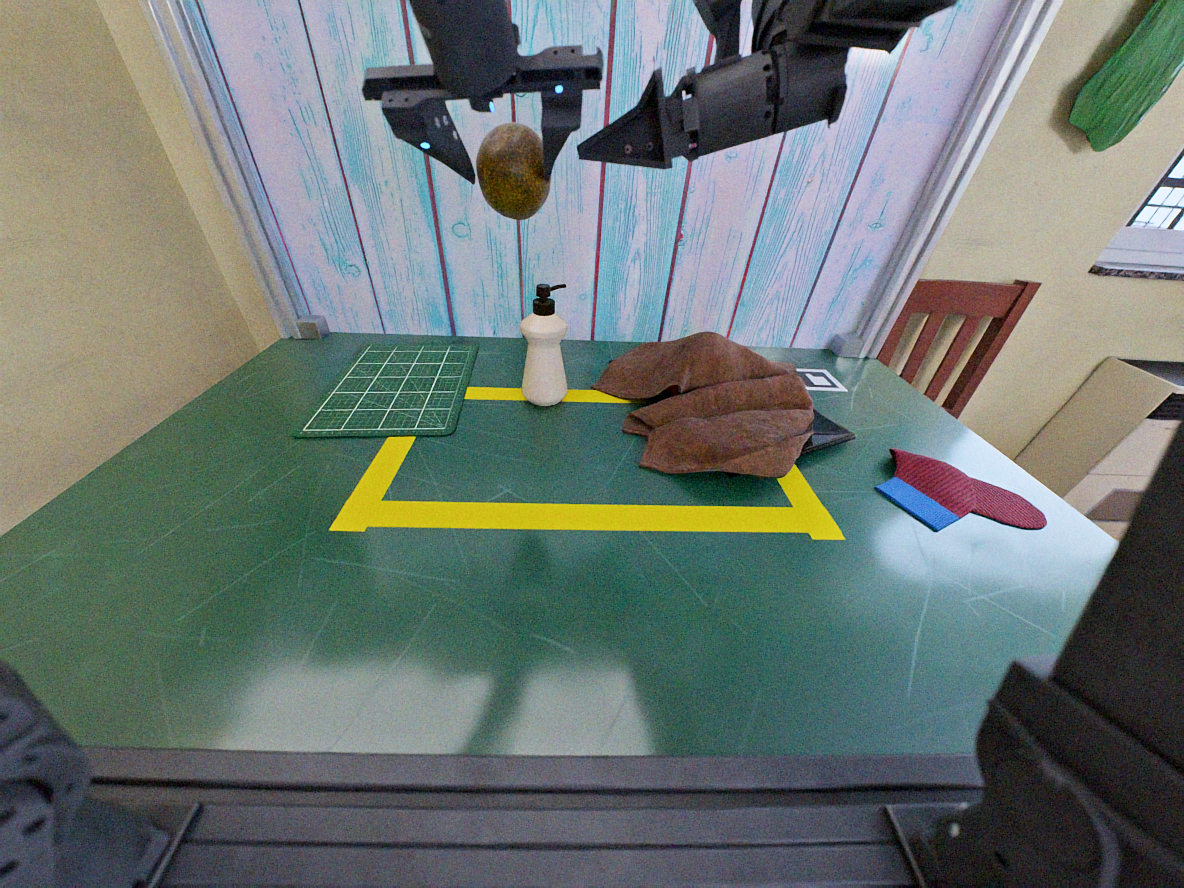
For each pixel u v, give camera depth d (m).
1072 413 1.213
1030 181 0.880
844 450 0.557
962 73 0.570
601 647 0.329
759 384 0.584
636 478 0.495
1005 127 0.823
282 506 0.436
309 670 0.305
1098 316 1.065
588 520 0.437
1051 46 0.745
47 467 0.689
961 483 0.492
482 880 0.195
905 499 0.477
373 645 0.323
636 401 0.639
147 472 0.469
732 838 0.211
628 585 0.376
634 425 0.578
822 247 0.716
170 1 0.497
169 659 0.307
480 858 0.201
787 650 0.332
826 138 0.618
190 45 0.527
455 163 0.330
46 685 0.288
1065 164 0.859
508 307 0.781
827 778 0.233
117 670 0.298
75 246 0.715
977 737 0.171
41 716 0.135
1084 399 1.184
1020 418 1.274
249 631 0.327
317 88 0.578
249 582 0.362
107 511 0.420
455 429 0.561
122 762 0.225
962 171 0.617
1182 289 1.017
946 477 0.496
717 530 0.433
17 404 0.647
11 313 0.634
